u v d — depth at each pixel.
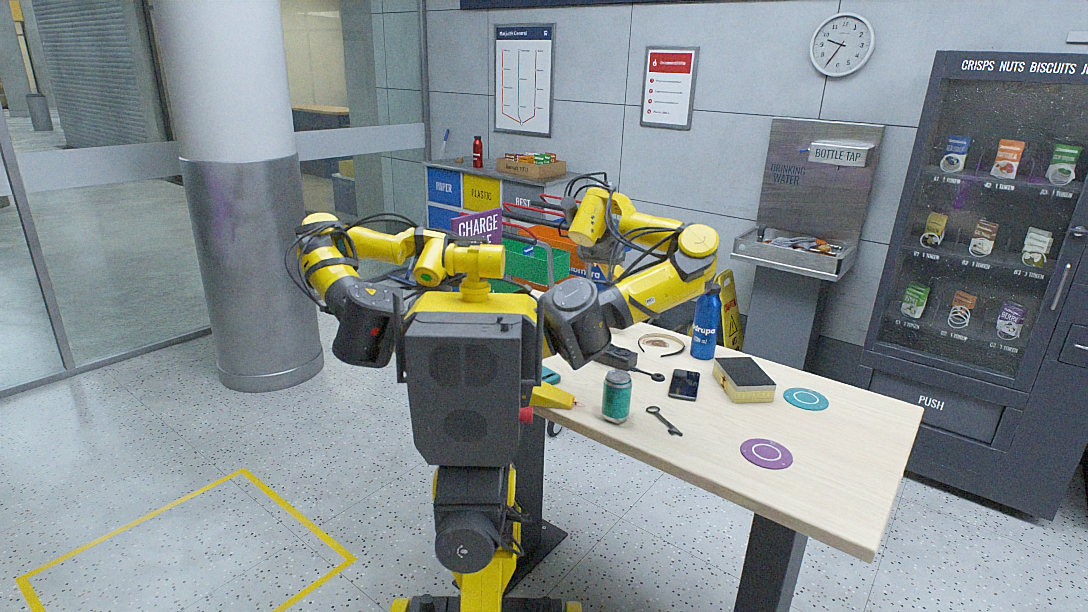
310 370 3.419
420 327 1.047
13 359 3.530
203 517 2.369
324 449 2.815
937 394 2.550
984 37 2.650
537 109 4.251
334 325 4.133
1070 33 2.457
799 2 3.068
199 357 3.633
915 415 1.452
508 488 1.207
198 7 2.573
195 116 2.745
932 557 2.280
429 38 4.723
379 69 5.184
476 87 4.565
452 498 1.156
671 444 1.313
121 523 2.321
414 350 1.018
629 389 1.354
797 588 2.129
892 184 3.039
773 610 1.438
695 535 2.364
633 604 2.049
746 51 3.296
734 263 3.684
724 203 3.617
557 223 2.794
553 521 2.416
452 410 1.067
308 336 3.371
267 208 2.974
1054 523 2.469
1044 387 2.285
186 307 4.349
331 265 1.245
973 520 2.478
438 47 4.691
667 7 3.497
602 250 1.408
